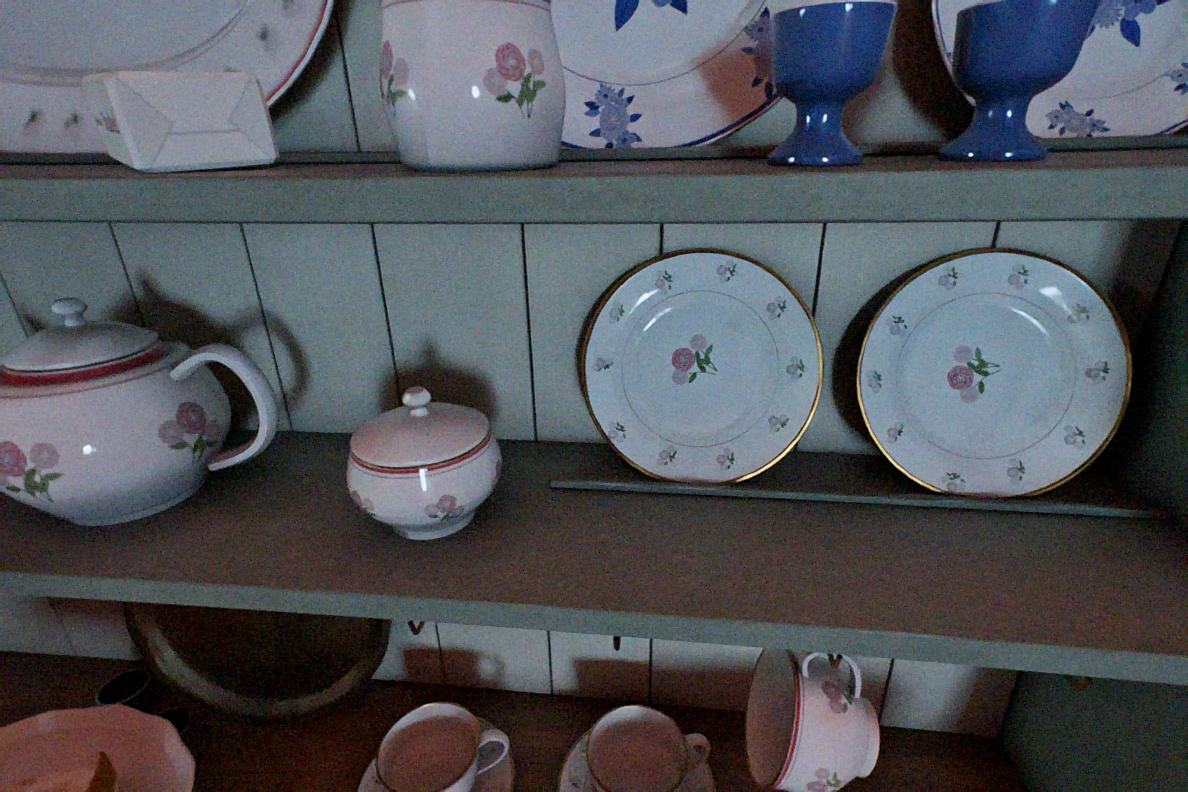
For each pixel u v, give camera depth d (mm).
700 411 464
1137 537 394
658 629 341
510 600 349
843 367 473
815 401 442
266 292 505
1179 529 403
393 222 267
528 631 624
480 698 655
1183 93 336
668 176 245
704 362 461
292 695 640
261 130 312
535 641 628
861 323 457
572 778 557
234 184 267
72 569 384
